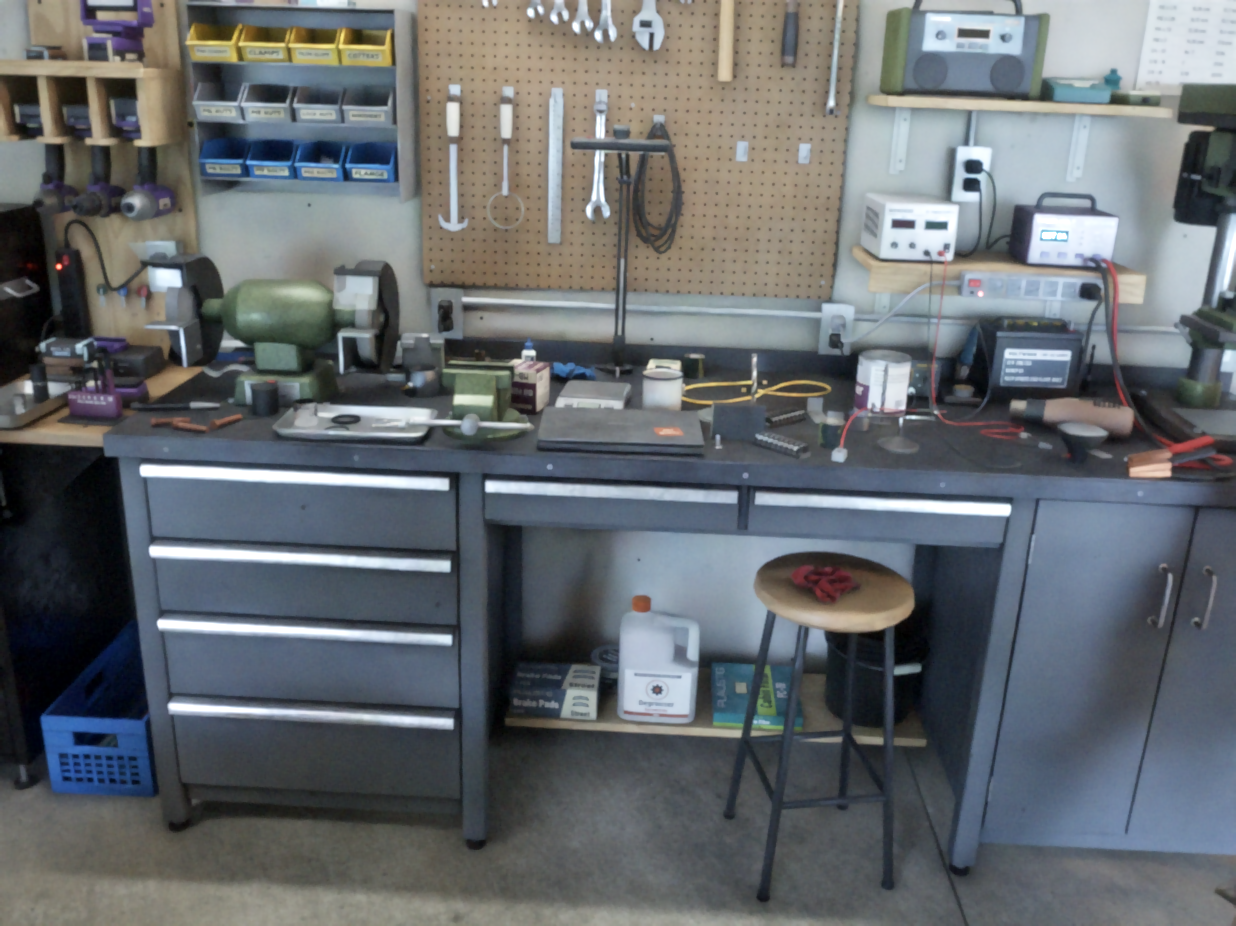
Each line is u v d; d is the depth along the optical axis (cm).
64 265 263.2
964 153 245.8
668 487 207.0
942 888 232.2
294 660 225.4
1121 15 240.5
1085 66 244.2
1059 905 228.3
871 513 209.7
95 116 236.4
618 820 250.3
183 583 220.8
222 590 220.9
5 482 233.1
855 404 238.1
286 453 207.0
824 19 241.1
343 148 239.9
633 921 220.4
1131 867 240.2
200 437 207.2
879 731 262.6
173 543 216.5
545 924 218.8
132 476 213.7
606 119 249.9
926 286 232.5
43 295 264.0
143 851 234.8
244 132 255.9
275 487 213.2
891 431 225.1
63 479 232.8
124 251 264.9
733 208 255.1
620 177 247.8
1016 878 235.8
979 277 230.3
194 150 258.4
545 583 290.8
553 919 220.2
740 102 247.5
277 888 225.7
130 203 241.8
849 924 221.4
